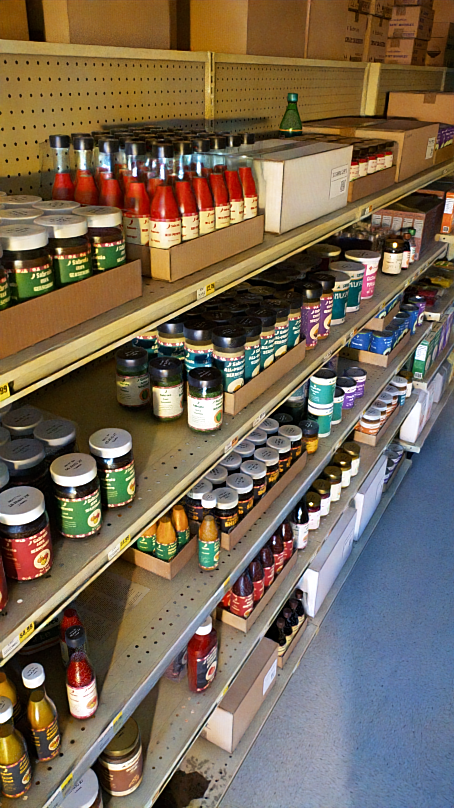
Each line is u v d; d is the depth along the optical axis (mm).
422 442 3256
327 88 2229
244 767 1871
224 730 1719
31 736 958
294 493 1635
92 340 763
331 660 2218
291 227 1265
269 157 1201
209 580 1350
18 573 827
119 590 1319
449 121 2577
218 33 1904
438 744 1948
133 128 1111
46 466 961
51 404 1290
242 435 1254
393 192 1733
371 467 2404
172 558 1332
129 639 1207
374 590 2522
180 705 1481
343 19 2419
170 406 1214
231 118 1725
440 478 3232
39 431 969
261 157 1199
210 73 1564
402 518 2935
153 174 1025
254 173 1203
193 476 1111
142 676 1134
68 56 1176
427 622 2381
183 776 1692
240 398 1265
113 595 1306
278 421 1796
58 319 746
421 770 1874
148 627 1233
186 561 1390
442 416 3819
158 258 933
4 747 891
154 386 1199
